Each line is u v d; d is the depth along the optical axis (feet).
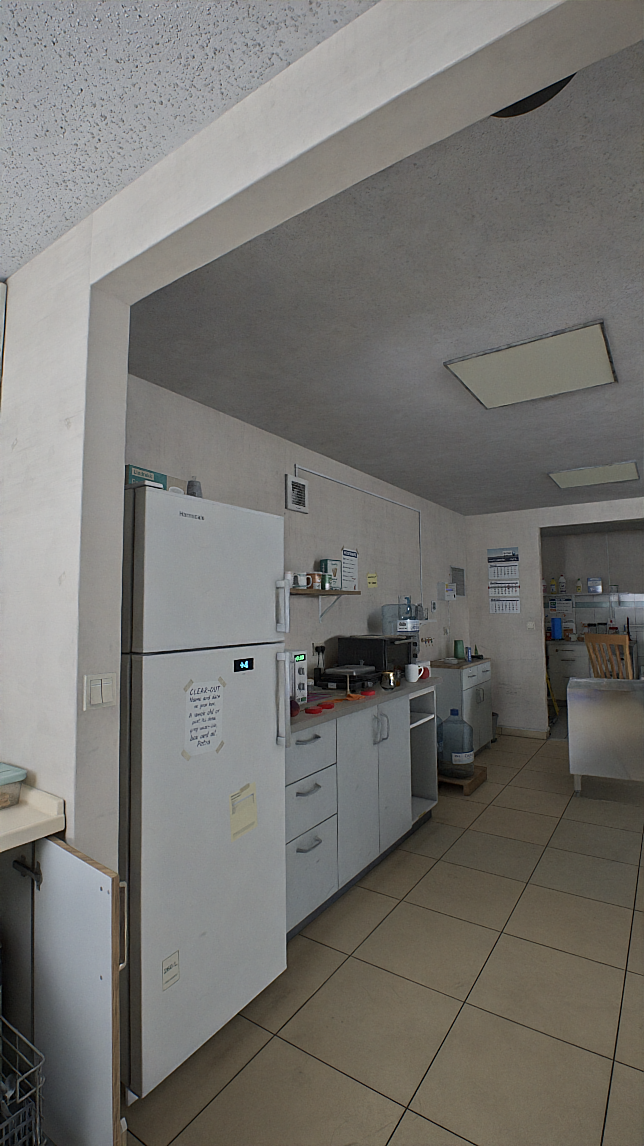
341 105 2.826
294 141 3.007
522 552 17.770
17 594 4.502
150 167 3.801
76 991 3.395
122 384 4.393
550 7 2.204
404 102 2.664
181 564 4.935
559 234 4.550
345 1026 5.312
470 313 5.822
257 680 5.739
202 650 5.102
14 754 4.371
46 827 3.742
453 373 7.231
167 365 6.999
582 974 6.002
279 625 6.040
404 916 7.288
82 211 4.216
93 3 2.696
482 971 6.114
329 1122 4.254
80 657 3.949
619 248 4.723
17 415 4.724
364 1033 5.216
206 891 4.948
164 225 3.660
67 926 3.507
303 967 6.243
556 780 12.947
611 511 16.304
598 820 10.445
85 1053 3.293
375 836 8.376
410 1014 5.463
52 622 4.145
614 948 6.451
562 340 6.338
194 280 5.175
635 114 3.377
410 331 6.205
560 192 4.070
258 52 2.989
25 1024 3.837
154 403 7.561
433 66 2.513
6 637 4.569
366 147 2.941
